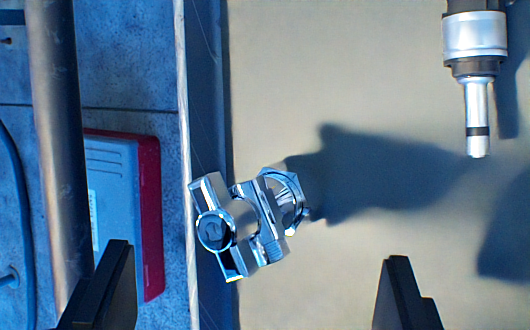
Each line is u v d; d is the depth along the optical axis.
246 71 0.253
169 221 1.439
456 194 0.217
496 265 0.214
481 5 0.185
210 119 0.260
